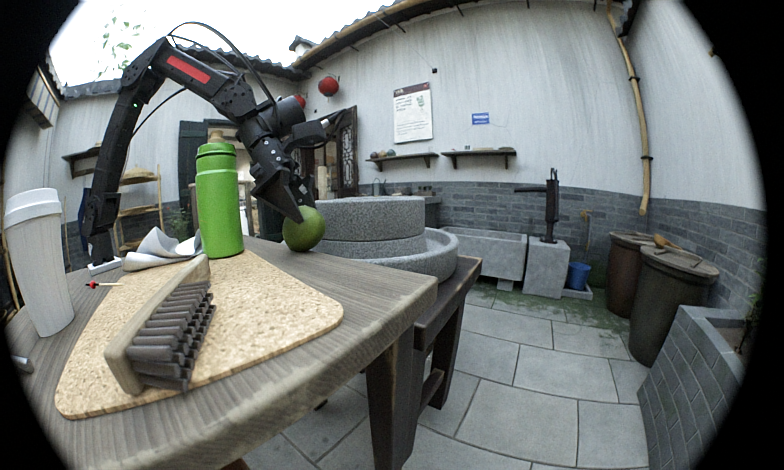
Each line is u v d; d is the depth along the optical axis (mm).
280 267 273
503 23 1450
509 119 1793
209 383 82
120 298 134
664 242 604
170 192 2146
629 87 901
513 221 2004
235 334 122
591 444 357
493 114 1872
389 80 2440
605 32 795
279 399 86
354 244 462
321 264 286
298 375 100
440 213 2462
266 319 144
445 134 2223
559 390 673
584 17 862
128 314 113
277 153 312
